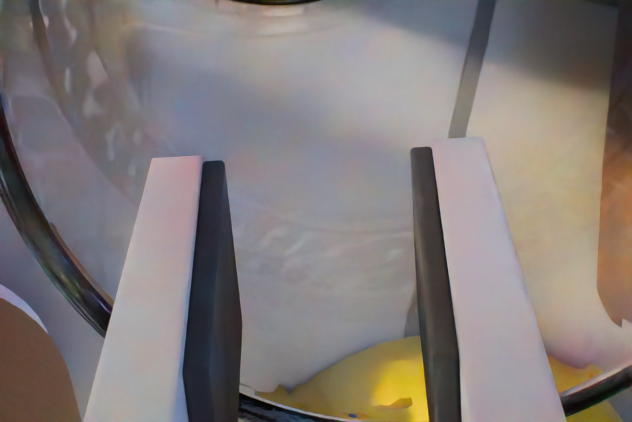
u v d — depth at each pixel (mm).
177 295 137
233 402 150
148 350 130
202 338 133
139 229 146
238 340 160
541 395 122
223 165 157
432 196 149
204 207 150
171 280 139
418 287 157
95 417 124
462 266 137
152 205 150
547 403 121
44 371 297
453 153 154
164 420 123
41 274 334
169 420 123
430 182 151
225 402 143
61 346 341
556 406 121
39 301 336
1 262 332
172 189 152
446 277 138
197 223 148
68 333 340
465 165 152
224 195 155
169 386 126
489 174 150
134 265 141
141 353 130
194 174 154
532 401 121
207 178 154
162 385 126
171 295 137
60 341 340
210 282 140
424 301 141
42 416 276
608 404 354
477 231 142
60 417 284
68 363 342
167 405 124
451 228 143
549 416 120
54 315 338
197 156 157
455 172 151
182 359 131
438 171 151
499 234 141
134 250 143
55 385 297
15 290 335
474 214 144
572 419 323
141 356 130
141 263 141
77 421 296
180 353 130
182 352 131
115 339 132
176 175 154
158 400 125
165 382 127
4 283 334
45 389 289
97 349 342
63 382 305
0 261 332
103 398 125
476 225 143
